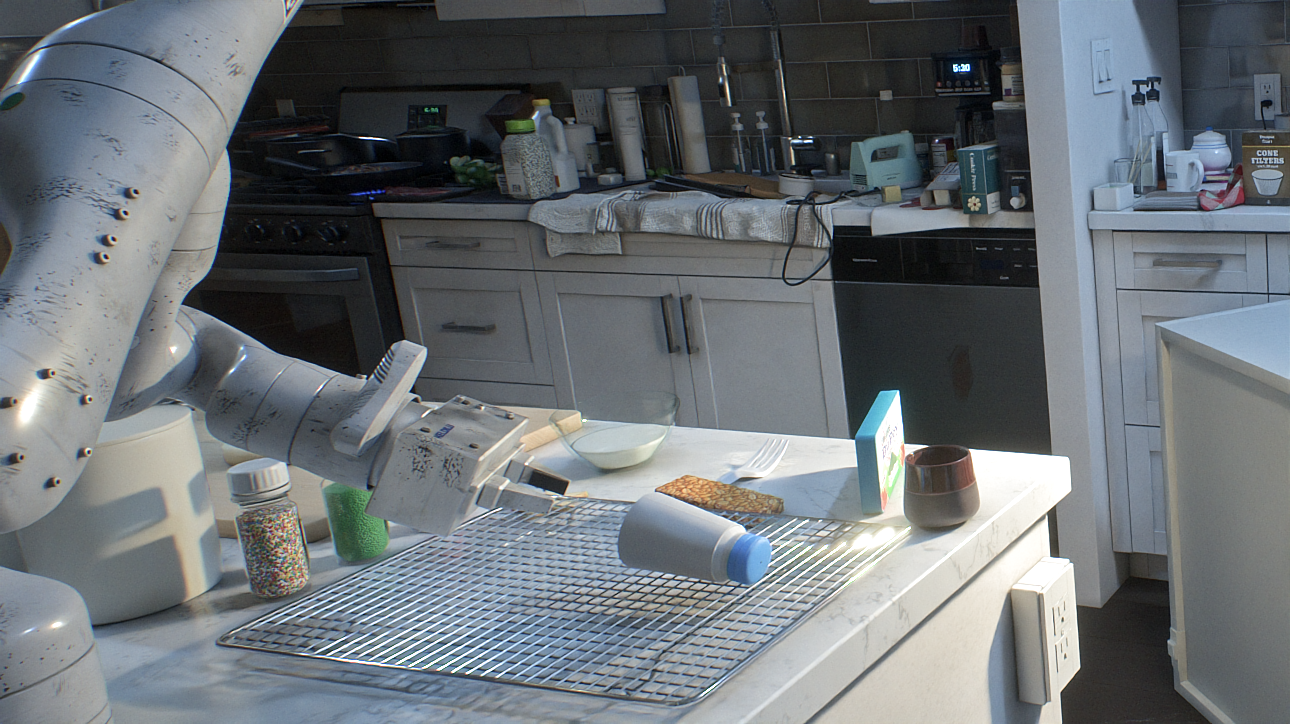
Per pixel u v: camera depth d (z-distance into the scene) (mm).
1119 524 3096
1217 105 3415
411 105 4329
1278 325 2451
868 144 3364
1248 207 2847
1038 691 1303
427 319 3778
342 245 3749
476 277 3664
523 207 3518
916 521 1187
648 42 4043
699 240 3356
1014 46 3014
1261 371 2186
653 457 1444
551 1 3721
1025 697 1311
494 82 4301
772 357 3368
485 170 3933
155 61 760
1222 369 2343
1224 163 3344
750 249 3311
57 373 644
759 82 3930
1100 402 3024
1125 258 2922
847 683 1006
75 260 672
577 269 3527
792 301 3295
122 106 732
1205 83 3413
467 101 4247
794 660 974
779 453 1391
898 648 1109
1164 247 2880
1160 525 3060
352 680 999
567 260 3532
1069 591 1334
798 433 3395
